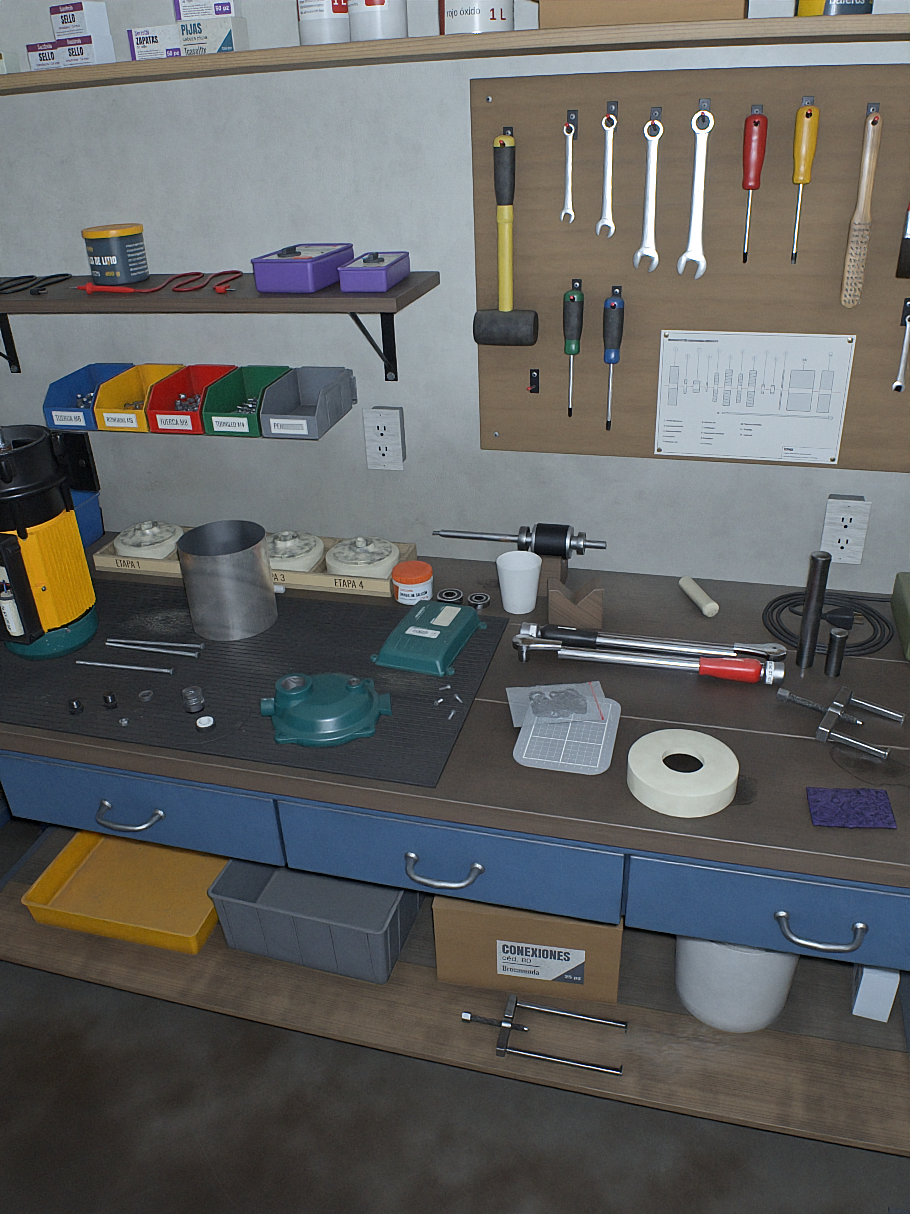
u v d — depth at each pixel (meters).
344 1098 1.806
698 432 1.579
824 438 1.527
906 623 1.441
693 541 1.694
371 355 1.691
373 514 1.846
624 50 1.345
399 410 1.700
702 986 1.631
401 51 1.237
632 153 1.403
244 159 1.582
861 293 1.381
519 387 1.627
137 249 1.621
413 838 1.302
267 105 1.529
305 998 1.762
